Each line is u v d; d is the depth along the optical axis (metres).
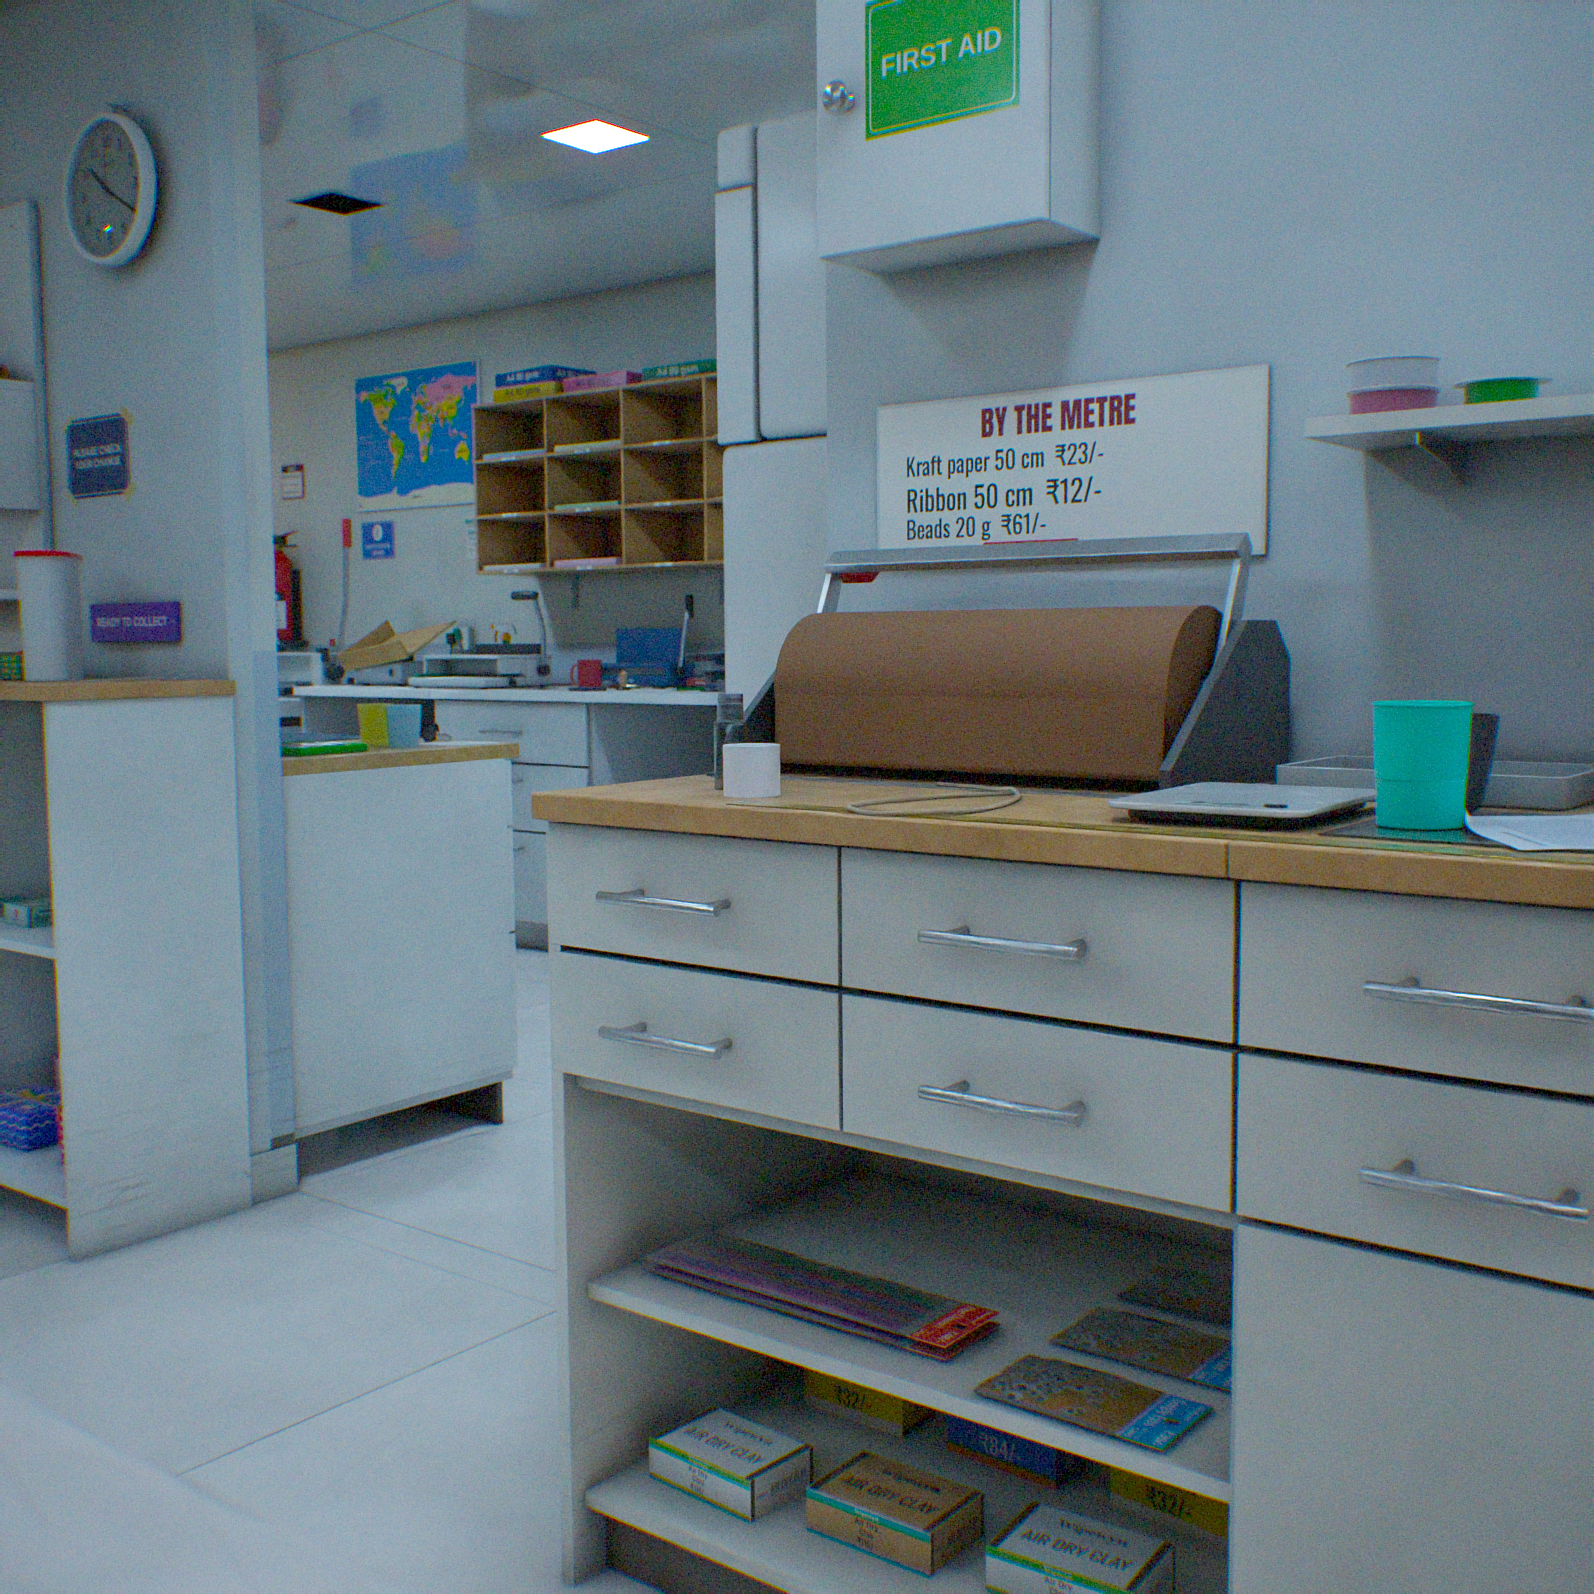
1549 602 1.644
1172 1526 1.741
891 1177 2.157
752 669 2.484
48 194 3.222
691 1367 1.960
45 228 3.237
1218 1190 1.329
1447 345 1.684
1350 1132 1.260
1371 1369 1.264
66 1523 0.324
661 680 5.681
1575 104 1.597
